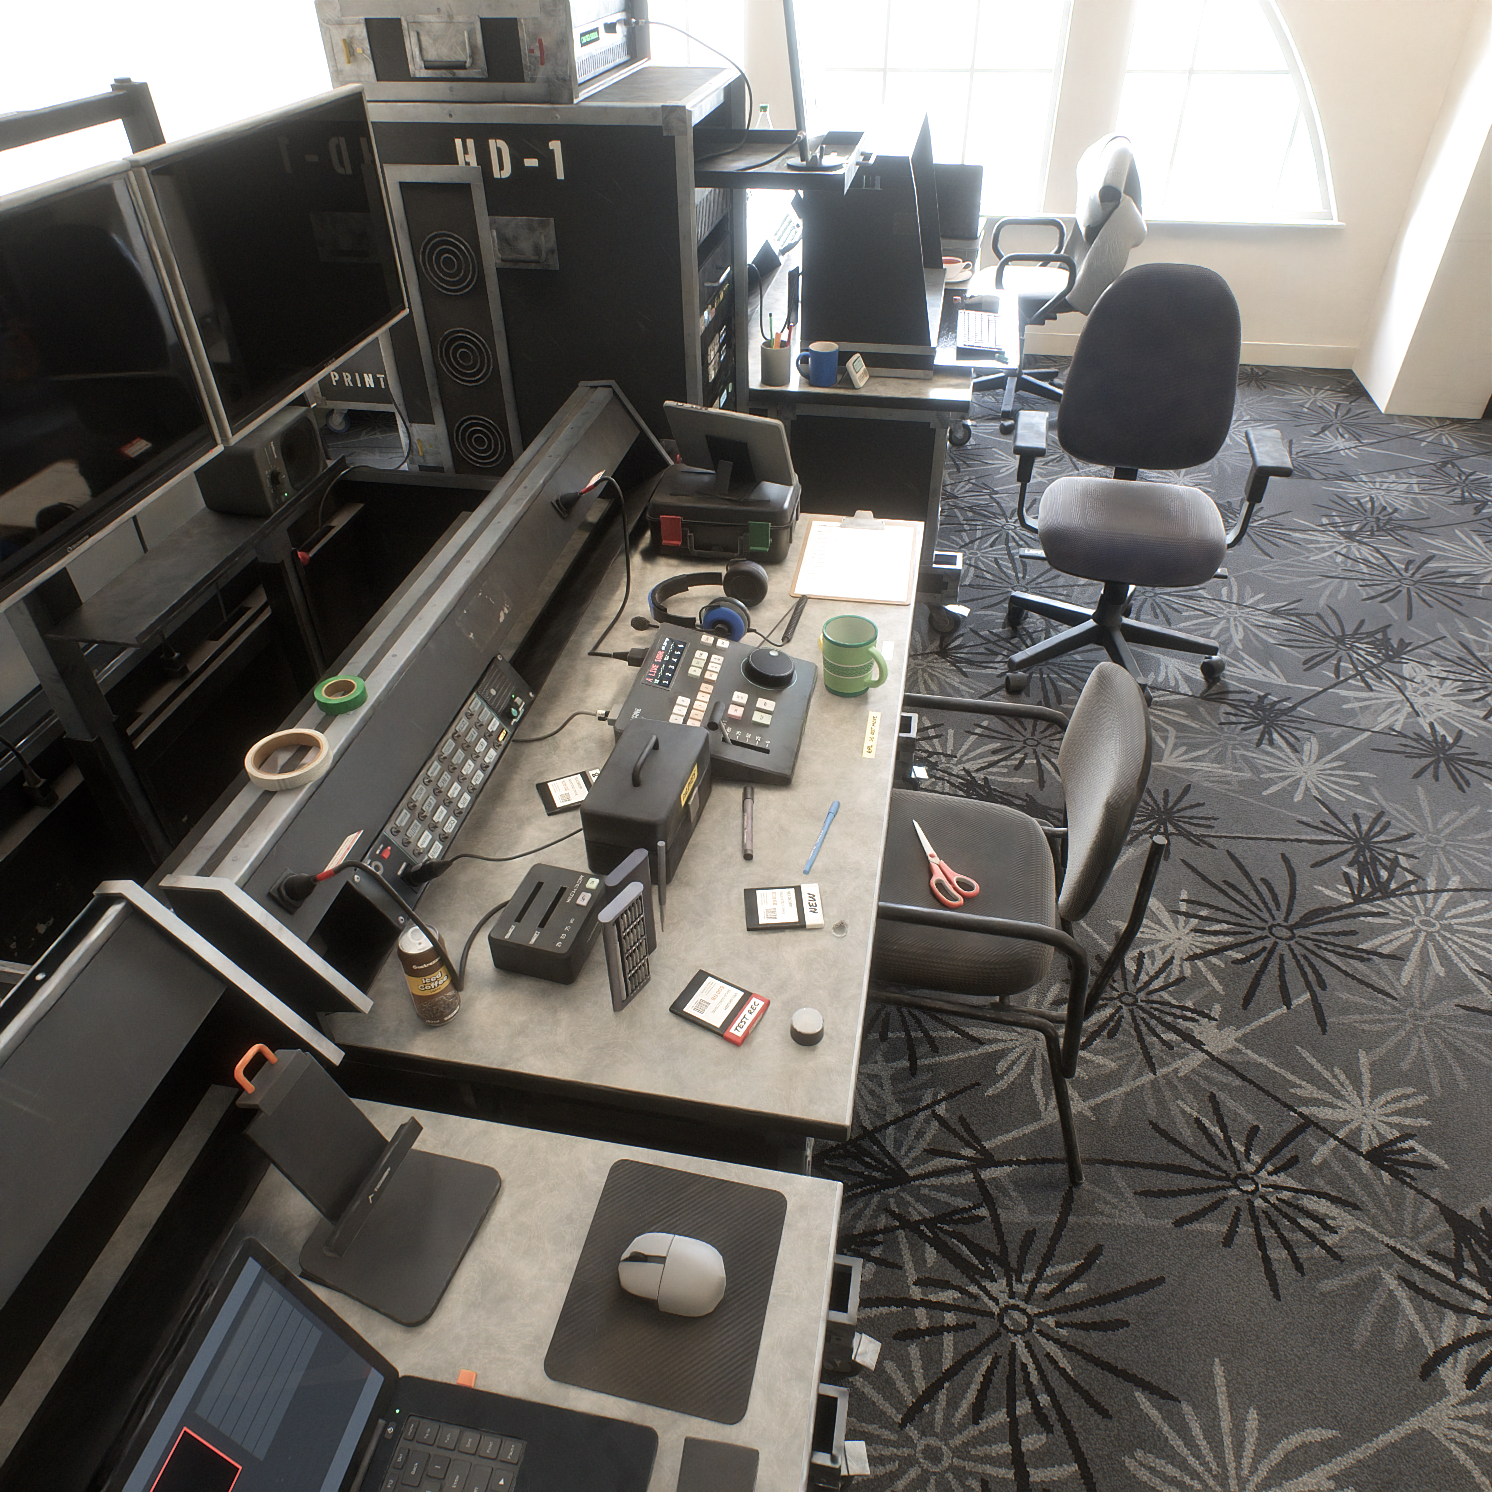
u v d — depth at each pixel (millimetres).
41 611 1489
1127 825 1459
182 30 3596
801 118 2010
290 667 2174
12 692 1683
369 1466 908
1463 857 2500
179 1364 762
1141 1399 1624
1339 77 4305
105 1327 999
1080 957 1517
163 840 1786
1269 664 3122
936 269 3386
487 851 1504
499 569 1685
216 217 1517
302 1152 991
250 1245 832
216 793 2088
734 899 1425
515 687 1616
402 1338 1000
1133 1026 2149
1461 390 4425
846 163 2174
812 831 1524
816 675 1802
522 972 1322
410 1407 942
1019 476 2861
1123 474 3102
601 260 2123
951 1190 1887
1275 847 2536
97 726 1615
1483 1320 1703
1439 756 2785
